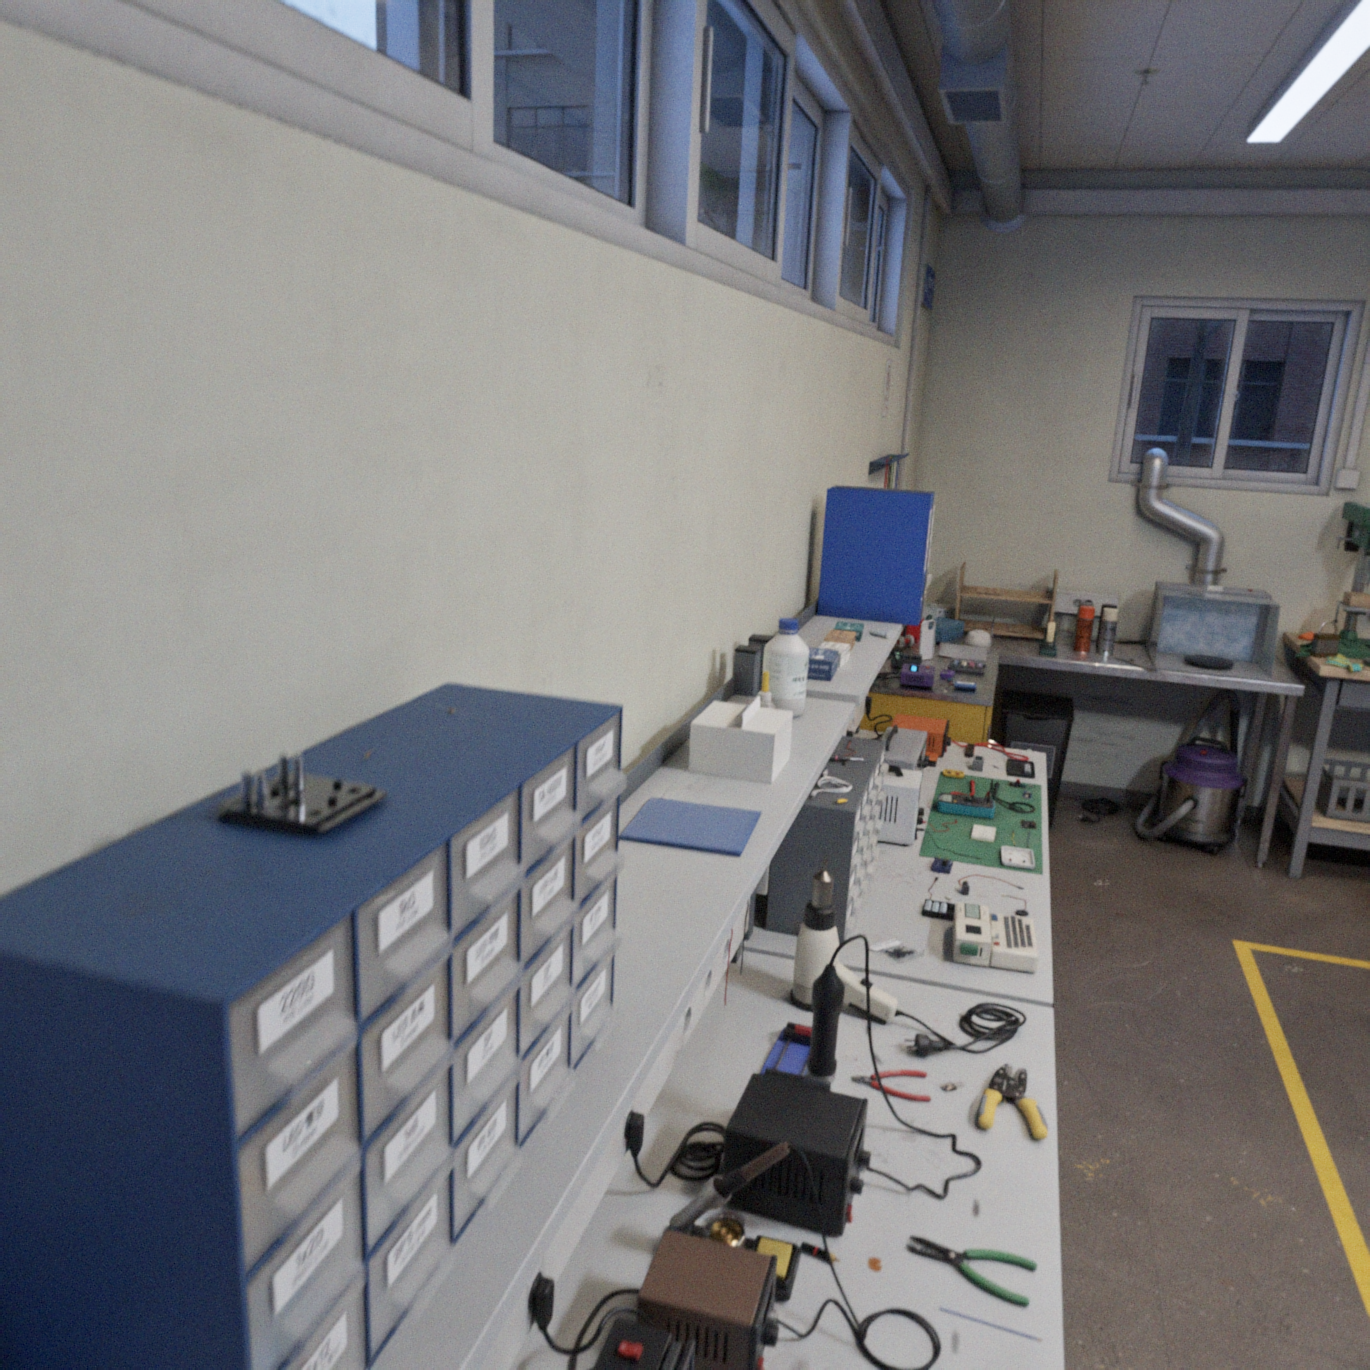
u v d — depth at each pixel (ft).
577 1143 2.734
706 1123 5.448
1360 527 14.972
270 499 2.555
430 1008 2.153
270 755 2.665
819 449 9.175
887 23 8.958
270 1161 1.700
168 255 2.174
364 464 2.901
